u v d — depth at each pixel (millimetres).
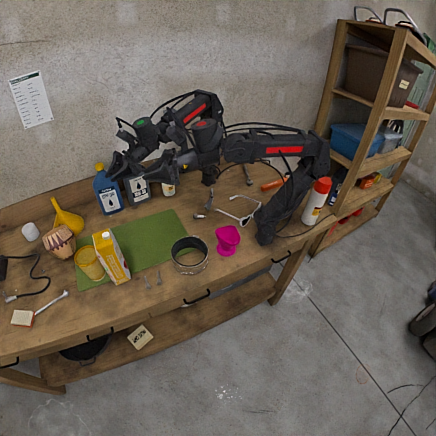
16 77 517
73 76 629
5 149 646
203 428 961
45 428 826
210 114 818
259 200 1000
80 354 1042
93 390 1065
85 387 1069
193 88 887
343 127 1325
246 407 1051
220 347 1332
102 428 903
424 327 1091
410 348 1189
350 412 955
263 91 1049
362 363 1179
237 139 516
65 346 657
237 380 1174
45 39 491
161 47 706
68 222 797
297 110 1239
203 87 903
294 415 994
